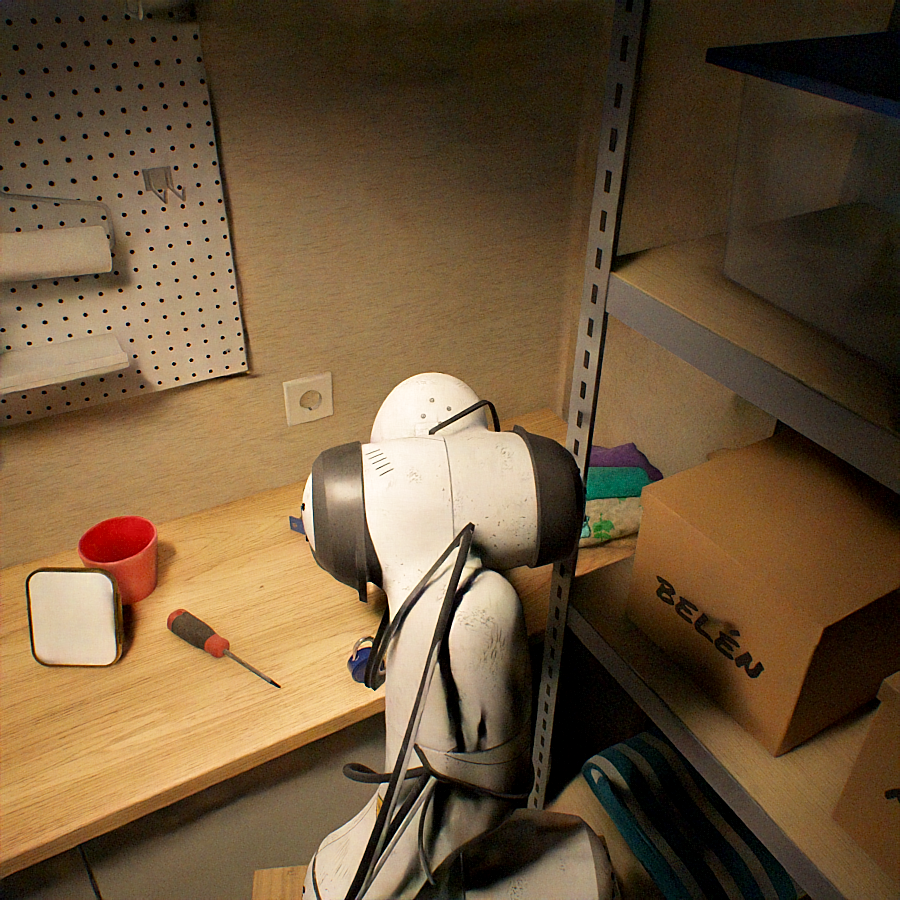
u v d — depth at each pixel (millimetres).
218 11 1090
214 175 1168
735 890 1214
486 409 1664
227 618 1247
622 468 1386
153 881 1132
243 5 1101
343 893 674
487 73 1311
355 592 1294
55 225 1103
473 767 606
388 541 617
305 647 1203
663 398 1457
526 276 1546
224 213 1200
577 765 2056
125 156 1102
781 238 931
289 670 1169
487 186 1411
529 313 1594
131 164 1110
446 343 1534
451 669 579
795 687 860
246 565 1340
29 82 1014
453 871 683
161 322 1235
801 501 957
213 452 1411
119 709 1115
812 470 1006
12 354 1149
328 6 1151
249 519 1432
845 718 962
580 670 1978
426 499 619
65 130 1056
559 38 1341
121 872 1093
